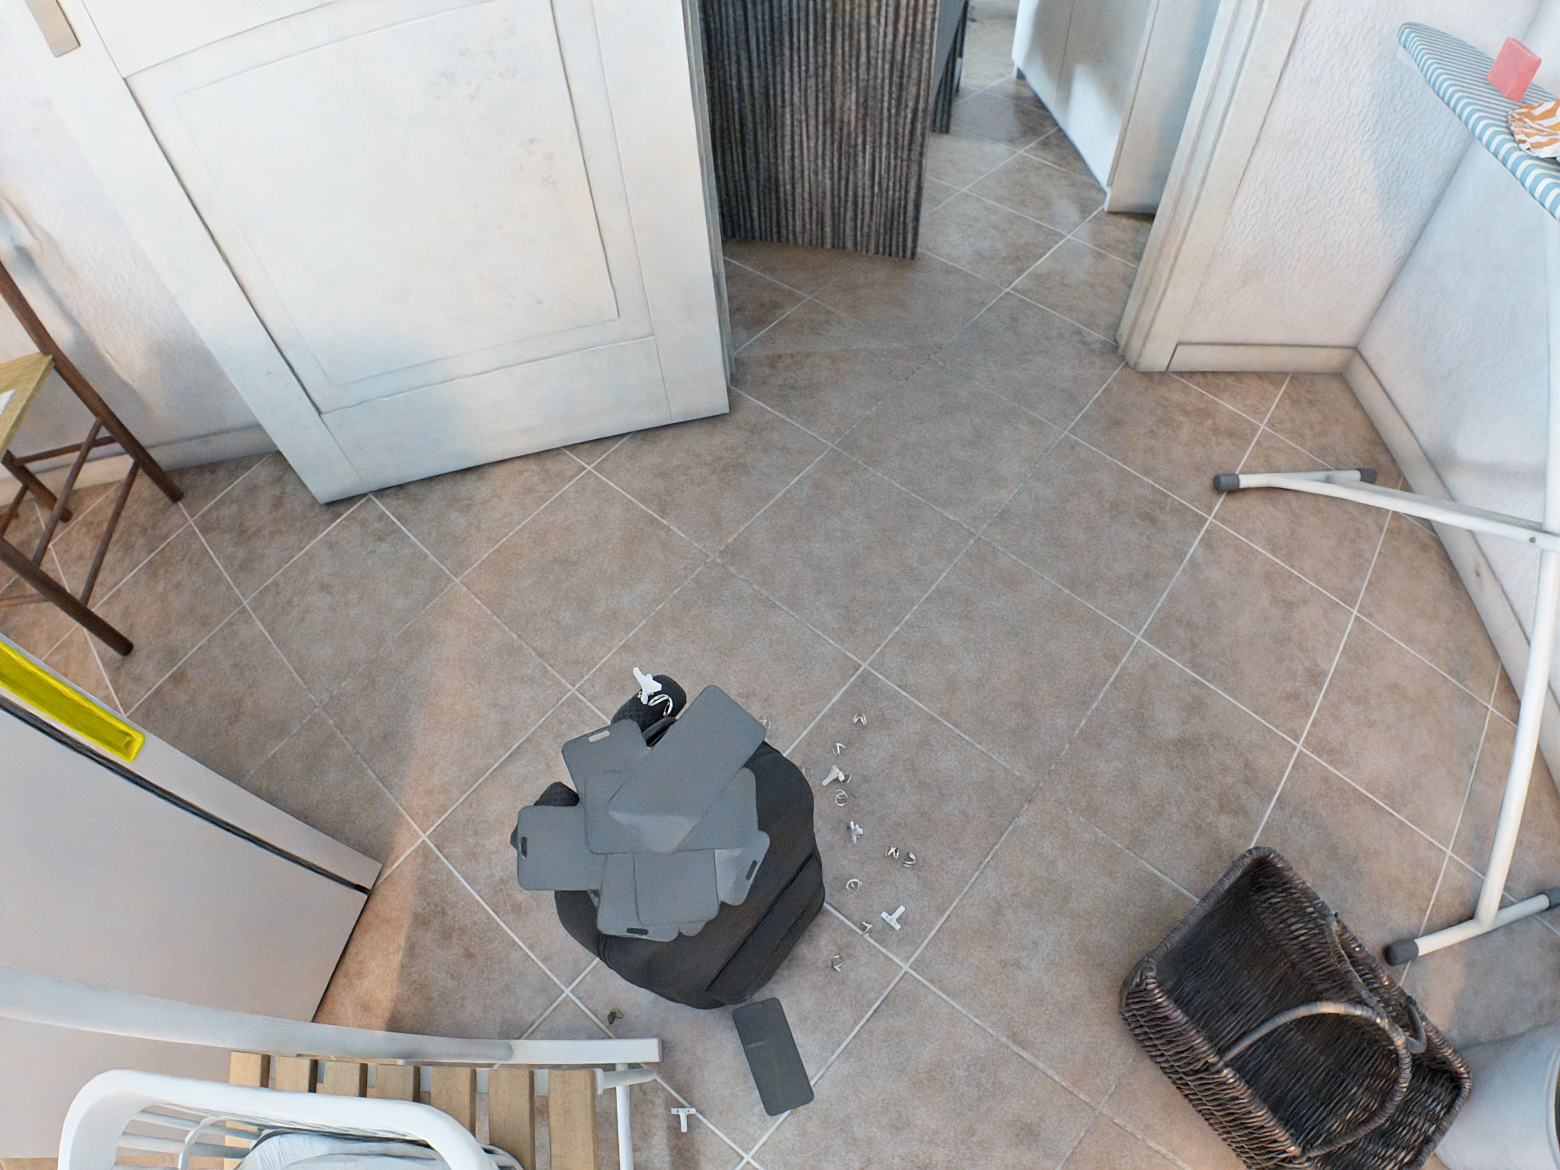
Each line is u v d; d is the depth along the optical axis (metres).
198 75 0.721
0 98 0.750
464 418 1.326
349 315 1.086
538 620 1.260
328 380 1.176
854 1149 0.856
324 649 1.234
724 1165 0.847
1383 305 1.409
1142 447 1.444
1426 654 1.197
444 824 1.080
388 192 0.944
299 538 1.361
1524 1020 0.861
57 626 1.263
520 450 1.428
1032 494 1.383
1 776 0.456
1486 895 0.916
